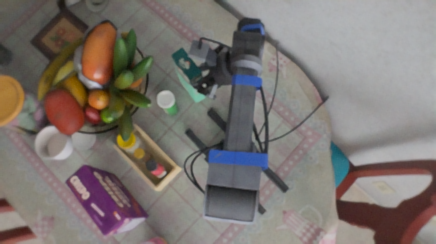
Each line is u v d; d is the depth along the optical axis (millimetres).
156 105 986
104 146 960
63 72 806
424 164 810
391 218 748
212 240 893
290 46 1012
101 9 1062
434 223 1225
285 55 1083
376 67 783
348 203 1024
